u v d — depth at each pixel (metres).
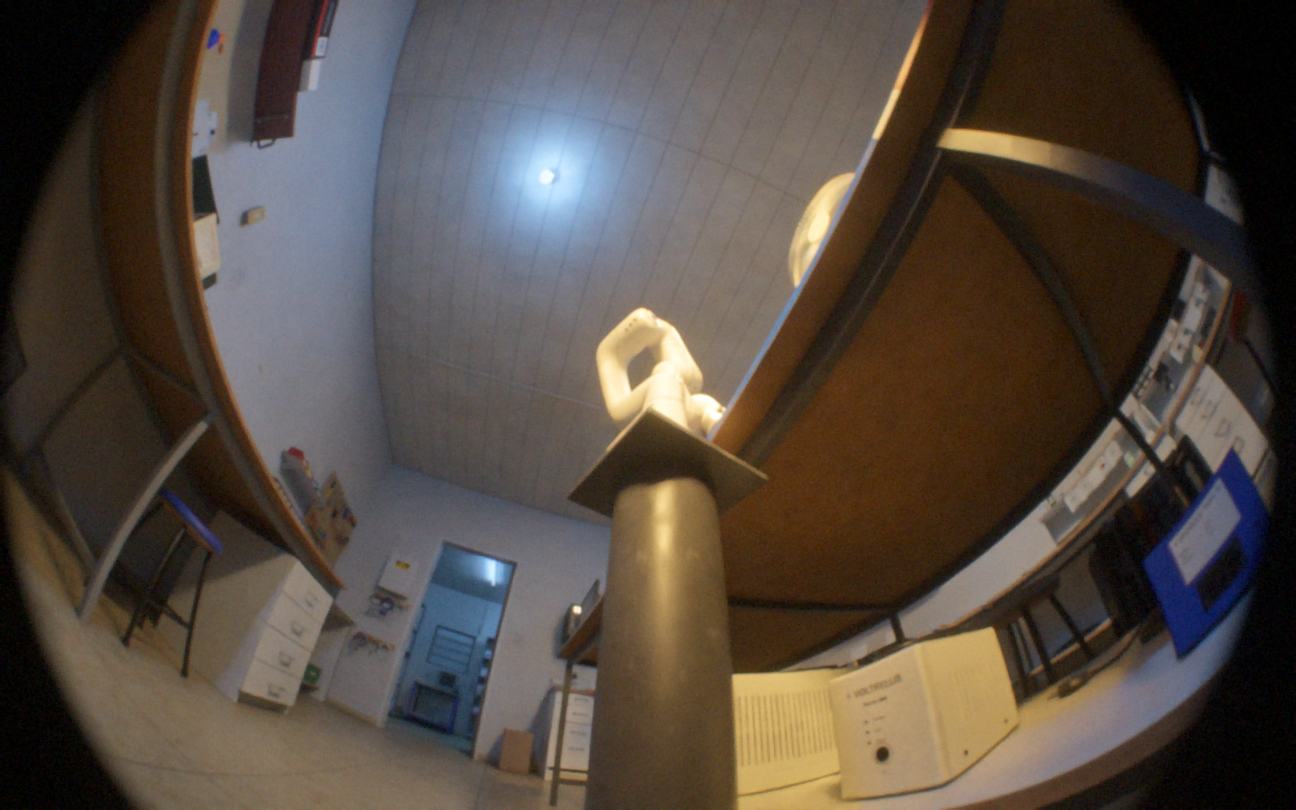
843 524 0.735
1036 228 0.288
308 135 1.060
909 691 0.191
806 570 0.874
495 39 1.333
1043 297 0.352
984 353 0.440
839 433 0.565
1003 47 0.130
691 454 0.479
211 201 0.608
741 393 0.527
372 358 2.794
